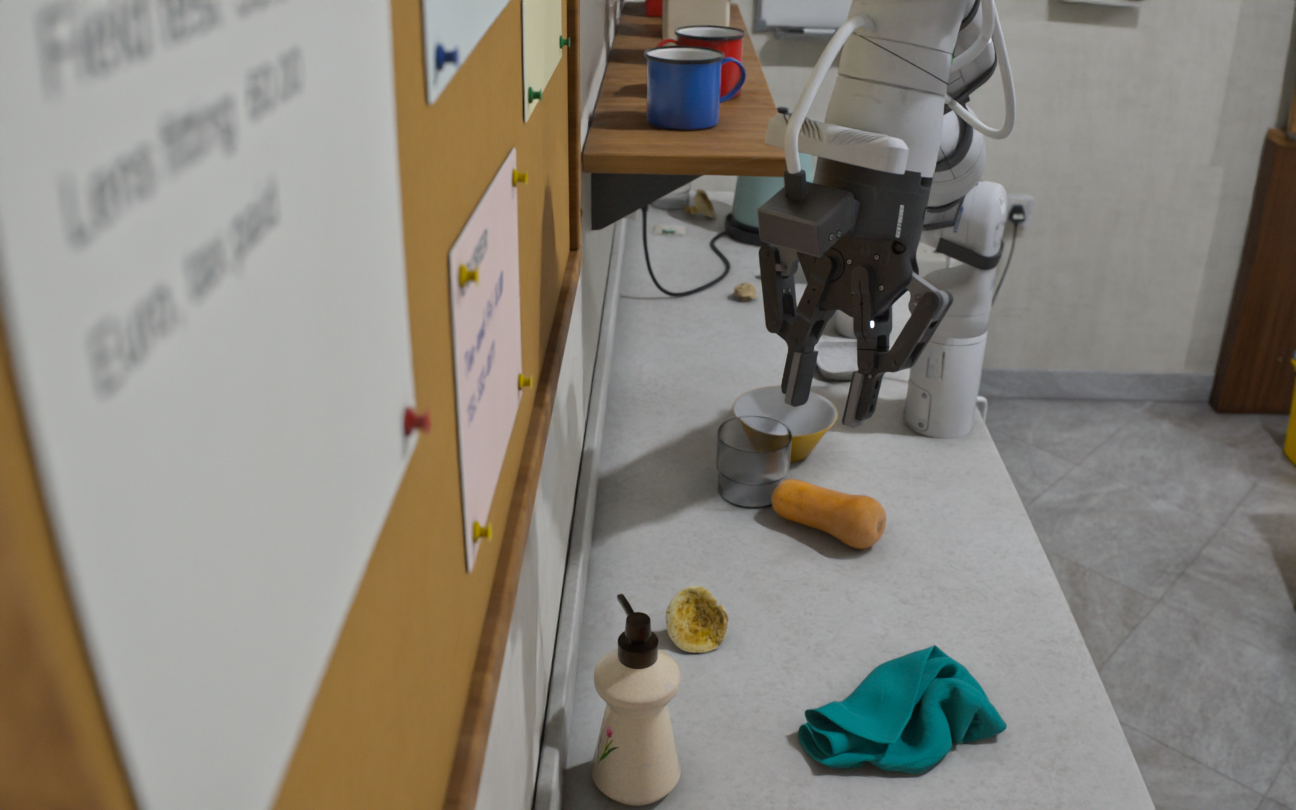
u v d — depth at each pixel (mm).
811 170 2055
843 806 901
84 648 139
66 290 131
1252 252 3162
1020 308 3367
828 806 901
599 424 1352
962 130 1092
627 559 1214
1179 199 3183
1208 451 3186
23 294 121
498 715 640
